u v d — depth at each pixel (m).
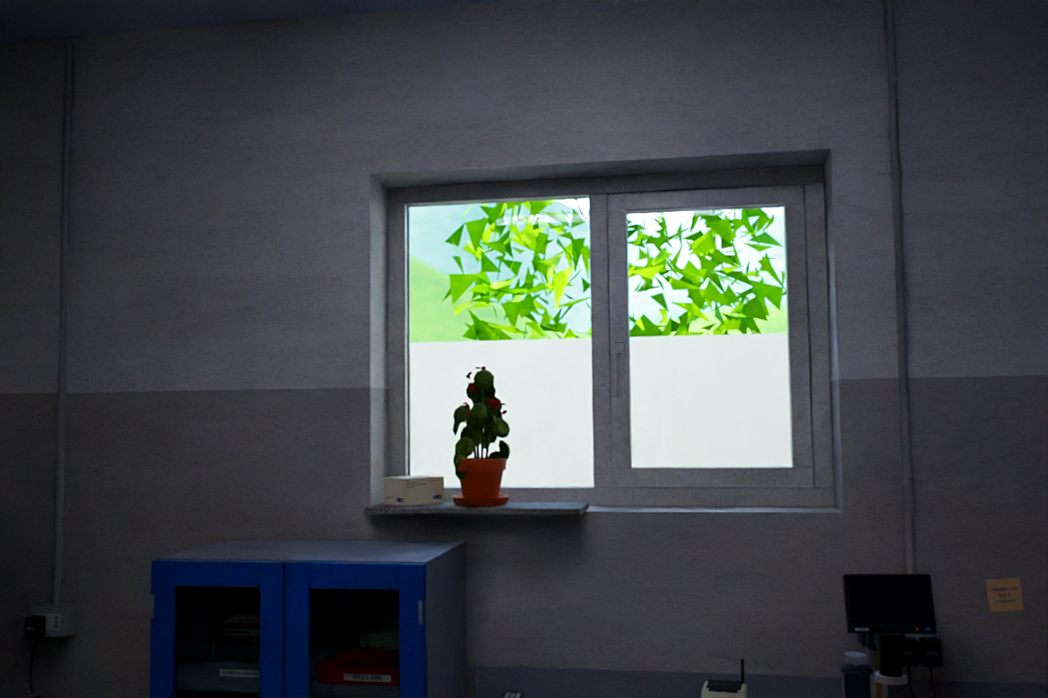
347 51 2.694
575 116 2.573
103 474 2.736
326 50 2.705
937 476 2.363
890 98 2.421
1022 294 2.357
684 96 2.528
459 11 2.646
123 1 2.603
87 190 2.802
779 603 2.406
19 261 2.824
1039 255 2.357
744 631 2.416
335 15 2.707
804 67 2.480
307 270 2.672
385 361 2.751
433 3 2.638
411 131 2.647
